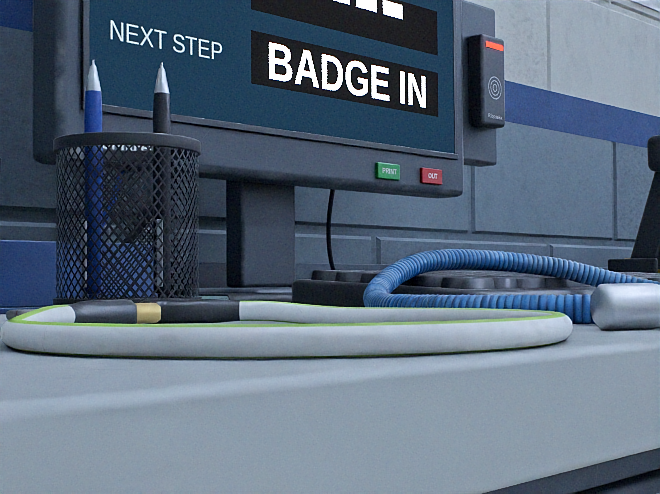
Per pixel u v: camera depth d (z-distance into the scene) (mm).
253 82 927
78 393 169
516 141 1562
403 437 223
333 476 207
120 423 171
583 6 1717
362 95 1033
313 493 203
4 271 644
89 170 593
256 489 192
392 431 221
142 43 841
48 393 169
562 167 1654
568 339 316
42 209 982
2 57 955
